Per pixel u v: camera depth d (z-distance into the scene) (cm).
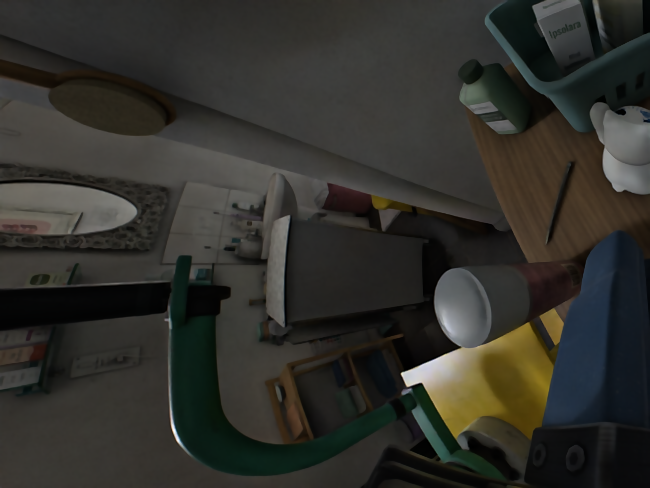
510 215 31.5
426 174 51.6
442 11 22.9
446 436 18.6
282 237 33.0
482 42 33.6
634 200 30.6
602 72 21.6
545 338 106.1
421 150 44.4
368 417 11.6
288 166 17.4
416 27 22.0
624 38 23.3
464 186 67.9
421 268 107.2
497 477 16.6
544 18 15.9
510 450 21.0
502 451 20.7
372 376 79.3
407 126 36.3
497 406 26.4
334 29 12.3
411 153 42.6
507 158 33.2
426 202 60.0
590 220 30.6
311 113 16.7
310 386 43.8
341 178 29.8
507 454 20.7
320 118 18.6
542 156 32.7
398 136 36.2
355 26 14.3
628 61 22.3
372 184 38.7
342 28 13.1
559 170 32.1
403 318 112.5
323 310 43.2
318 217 76.5
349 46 15.6
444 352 107.1
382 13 16.1
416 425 79.3
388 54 21.8
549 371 27.1
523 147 33.2
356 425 9.8
